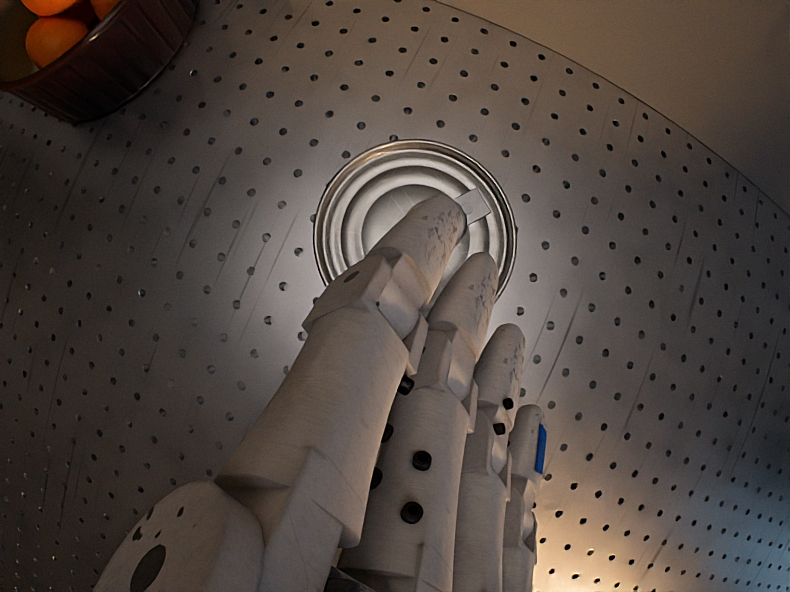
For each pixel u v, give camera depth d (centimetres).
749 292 22.8
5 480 23.1
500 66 23.6
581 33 20.5
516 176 23.3
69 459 23.1
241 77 23.8
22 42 20.9
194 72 24.2
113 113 23.9
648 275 23.0
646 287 22.9
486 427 6.6
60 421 23.2
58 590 22.7
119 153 23.8
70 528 22.9
